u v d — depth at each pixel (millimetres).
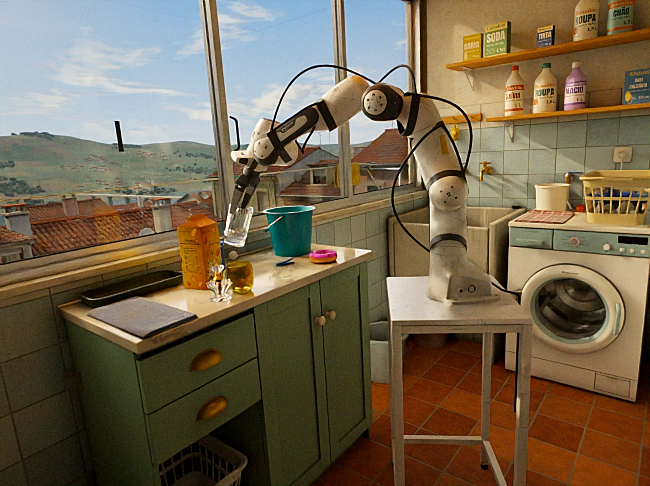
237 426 1461
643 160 2294
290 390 1458
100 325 1095
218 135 1748
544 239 2134
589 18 2212
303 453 1544
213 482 1527
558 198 2391
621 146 2342
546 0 2430
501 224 2317
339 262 1575
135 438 1113
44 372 1250
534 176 2643
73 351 1276
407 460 1766
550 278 2119
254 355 1302
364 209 2482
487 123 2753
